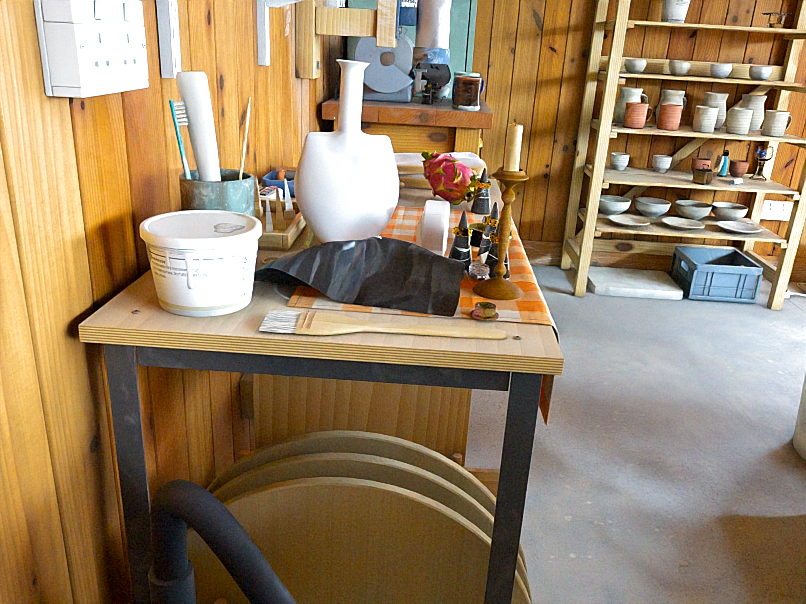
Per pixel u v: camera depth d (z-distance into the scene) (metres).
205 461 1.145
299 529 0.825
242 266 0.692
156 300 0.727
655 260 3.411
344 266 0.757
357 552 0.833
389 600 0.857
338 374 0.682
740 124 2.810
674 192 3.302
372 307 0.736
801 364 2.489
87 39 0.608
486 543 0.819
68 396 0.683
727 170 3.252
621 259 3.419
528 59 3.122
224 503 0.830
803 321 2.901
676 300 3.065
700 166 3.071
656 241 3.394
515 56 3.120
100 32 0.630
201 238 0.653
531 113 3.206
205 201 0.775
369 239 0.796
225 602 0.852
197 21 0.971
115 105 0.742
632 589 1.404
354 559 0.837
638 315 2.866
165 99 0.876
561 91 3.164
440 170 1.194
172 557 0.630
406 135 2.012
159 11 0.831
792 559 1.514
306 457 0.856
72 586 0.722
